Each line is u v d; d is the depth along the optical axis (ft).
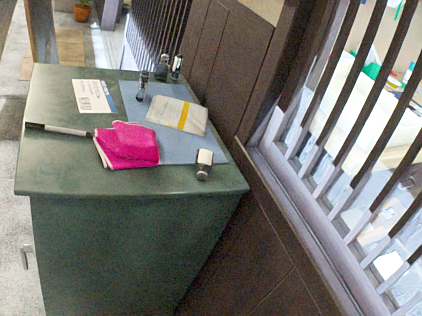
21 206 3.982
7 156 4.712
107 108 2.475
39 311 2.768
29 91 2.440
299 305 1.454
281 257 1.697
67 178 1.776
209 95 2.818
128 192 1.794
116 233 2.008
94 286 2.344
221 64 2.650
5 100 5.945
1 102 5.858
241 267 2.069
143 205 1.917
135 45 6.093
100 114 2.395
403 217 1.086
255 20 2.202
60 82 2.657
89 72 2.911
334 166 1.558
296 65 1.923
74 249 2.015
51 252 1.988
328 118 1.642
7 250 3.330
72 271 2.161
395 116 1.220
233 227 2.247
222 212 2.147
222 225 2.237
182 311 2.892
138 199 1.879
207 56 2.901
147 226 2.036
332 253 1.445
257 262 1.908
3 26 4.831
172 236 2.162
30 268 3.218
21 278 3.063
